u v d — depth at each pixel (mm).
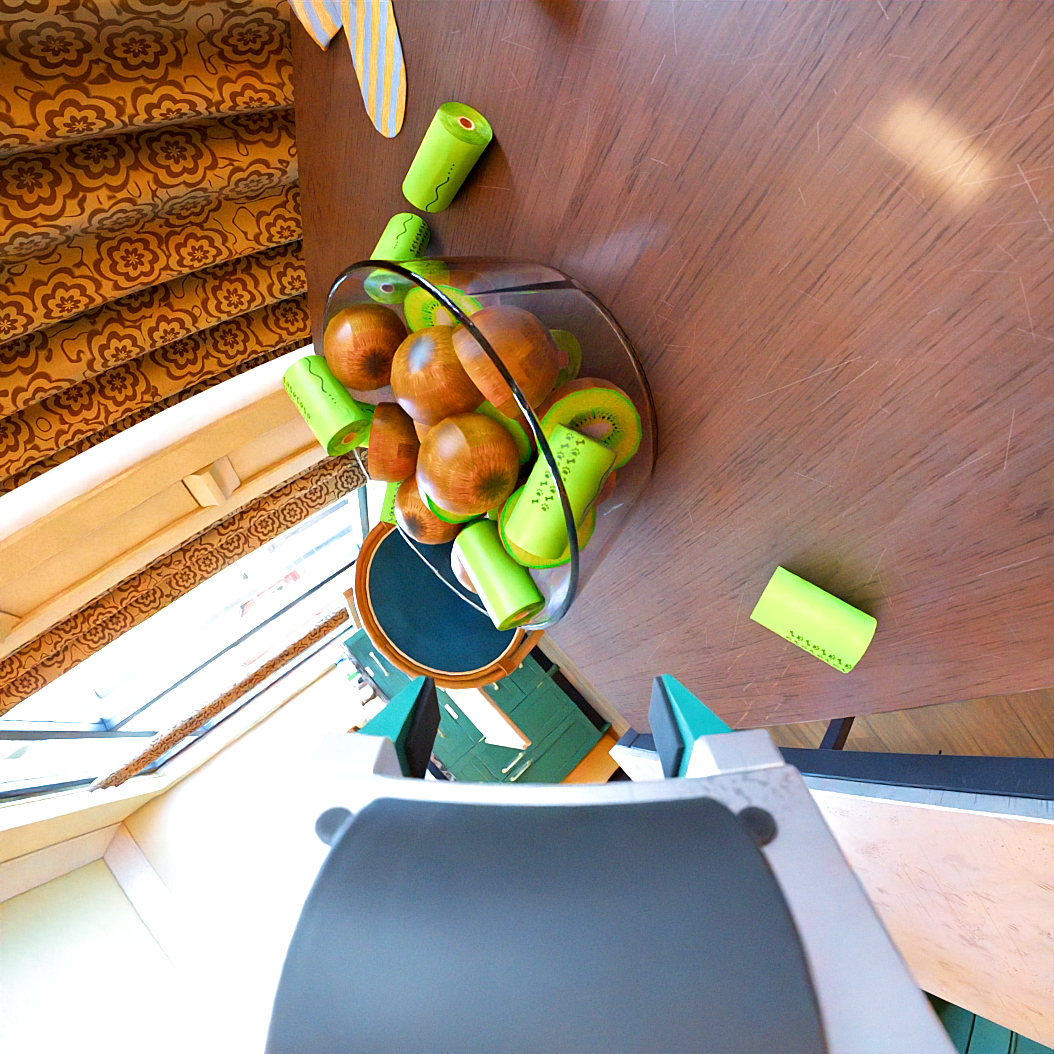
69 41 209
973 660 160
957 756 231
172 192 339
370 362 238
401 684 2234
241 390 639
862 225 119
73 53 220
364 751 76
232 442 643
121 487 524
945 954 269
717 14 106
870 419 154
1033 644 135
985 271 99
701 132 137
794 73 104
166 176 327
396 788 59
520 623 265
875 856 281
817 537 200
